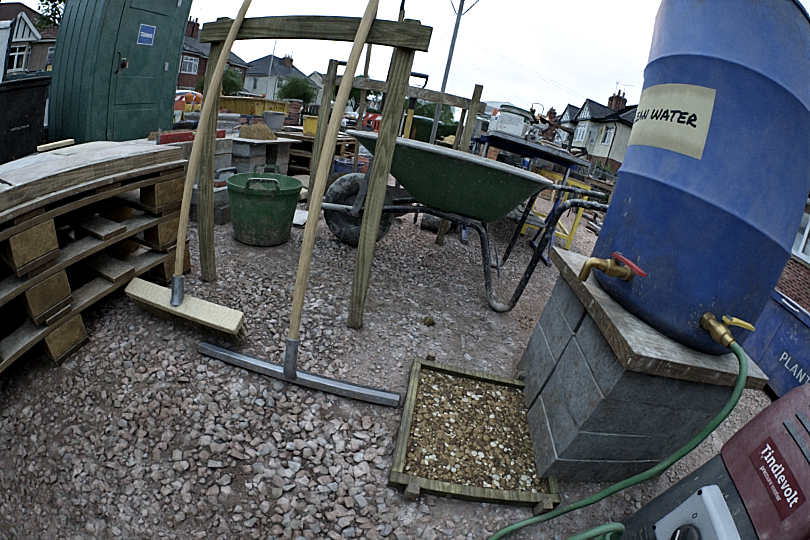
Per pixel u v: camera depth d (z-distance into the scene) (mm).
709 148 353
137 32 1595
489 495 545
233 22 650
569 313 747
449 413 769
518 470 630
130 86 1830
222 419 593
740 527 149
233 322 755
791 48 159
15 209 306
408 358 955
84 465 333
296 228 1734
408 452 637
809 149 217
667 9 365
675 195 425
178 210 933
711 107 330
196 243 1301
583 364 604
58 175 430
